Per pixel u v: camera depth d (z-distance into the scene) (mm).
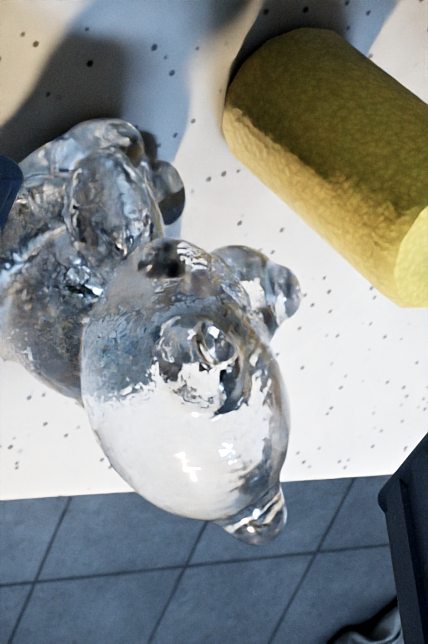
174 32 313
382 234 291
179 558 1772
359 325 399
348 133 302
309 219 314
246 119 321
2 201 133
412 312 407
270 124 316
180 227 345
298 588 1940
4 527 1584
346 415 418
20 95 302
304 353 393
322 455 423
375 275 298
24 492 368
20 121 305
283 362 391
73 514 1629
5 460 358
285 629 1979
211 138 335
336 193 301
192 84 323
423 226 291
